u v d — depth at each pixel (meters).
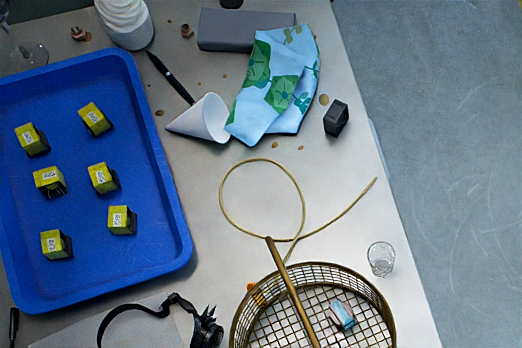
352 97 1.166
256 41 1.138
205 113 1.134
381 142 2.037
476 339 1.908
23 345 1.045
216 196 1.114
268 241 0.854
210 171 1.124
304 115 1.154
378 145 1.252
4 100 1.127
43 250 1.042
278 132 1.136
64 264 1.075
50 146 1.120
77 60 1.125
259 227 1.105
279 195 1.119
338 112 1.113
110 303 1.066
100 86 1.149
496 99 2.086
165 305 1.049
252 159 1.127
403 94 2.077
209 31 1.159
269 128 1.134
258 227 1.104
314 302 1.079
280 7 1.201
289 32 1.125
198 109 1.081
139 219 1.097
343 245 1.103
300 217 1.111
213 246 1.094
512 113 2.077
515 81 2.103
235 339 0.994
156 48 1.172
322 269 1.028
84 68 1.133
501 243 1.978
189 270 1.083
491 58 2.118
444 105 2.074
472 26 2.142
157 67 1.155
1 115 1.130
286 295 1.080
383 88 2.079
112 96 1.146
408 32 2.128
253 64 1.145
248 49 1.165
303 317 0.824
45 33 1.171
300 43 1.122
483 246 1.973
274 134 1.144
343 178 1.130
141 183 1.112
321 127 1.150
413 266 1.100
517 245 1.978
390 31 2.126
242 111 1.127
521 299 1.941
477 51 2.122
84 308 1.062
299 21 1.196
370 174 1.134
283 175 1.127
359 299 1.083
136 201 1.104
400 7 2.148
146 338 1.054
